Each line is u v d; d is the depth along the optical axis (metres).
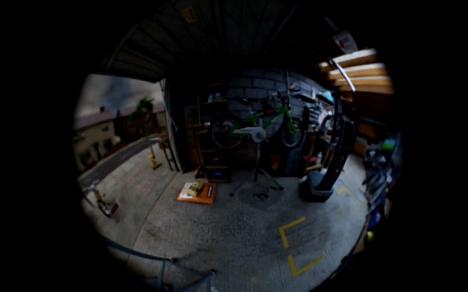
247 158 1.721
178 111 1.286
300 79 1.086
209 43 0.400
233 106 1.338
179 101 1.214
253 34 0.285
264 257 0.255
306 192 0.950
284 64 0.970
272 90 1.233
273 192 1.118
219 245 0.418
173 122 1.150
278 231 0.526
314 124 1.445
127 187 0.559
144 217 0.347
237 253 0.336
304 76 1.037
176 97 1.164
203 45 0.412
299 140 0.834
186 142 1.531
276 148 1.668
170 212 0.663
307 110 1.262
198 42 0.334
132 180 0.828
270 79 1.147
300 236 0.357
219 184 1.342
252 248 0.385
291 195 0.988
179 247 0.256
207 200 0.933
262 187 1.248
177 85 1.075
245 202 0.998
